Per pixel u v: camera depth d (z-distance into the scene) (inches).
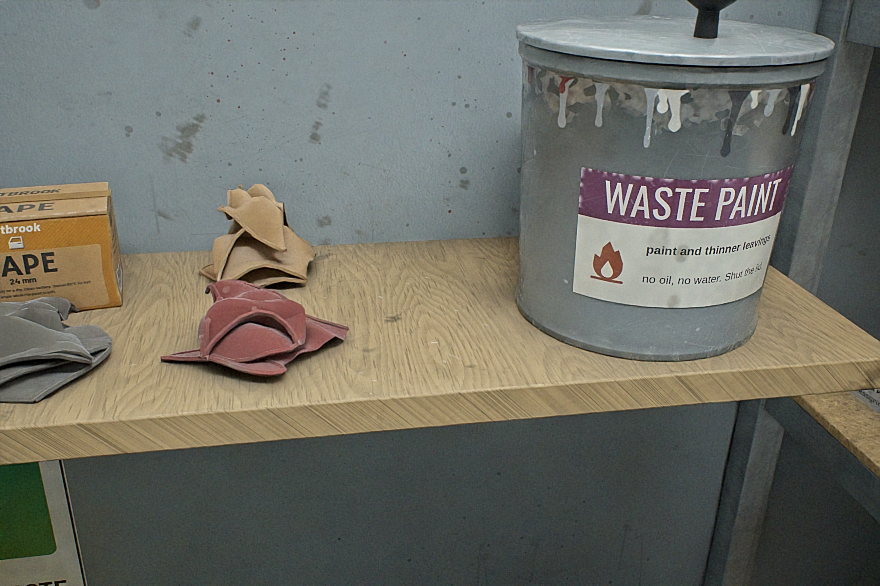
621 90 18.68
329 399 19.37
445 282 25.72
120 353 21.15
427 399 19.75
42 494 30.42
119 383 19.82
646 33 19.56
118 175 26.26
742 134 18.85
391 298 24.56
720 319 21.26
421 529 34.49
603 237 20.33
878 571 40.92
